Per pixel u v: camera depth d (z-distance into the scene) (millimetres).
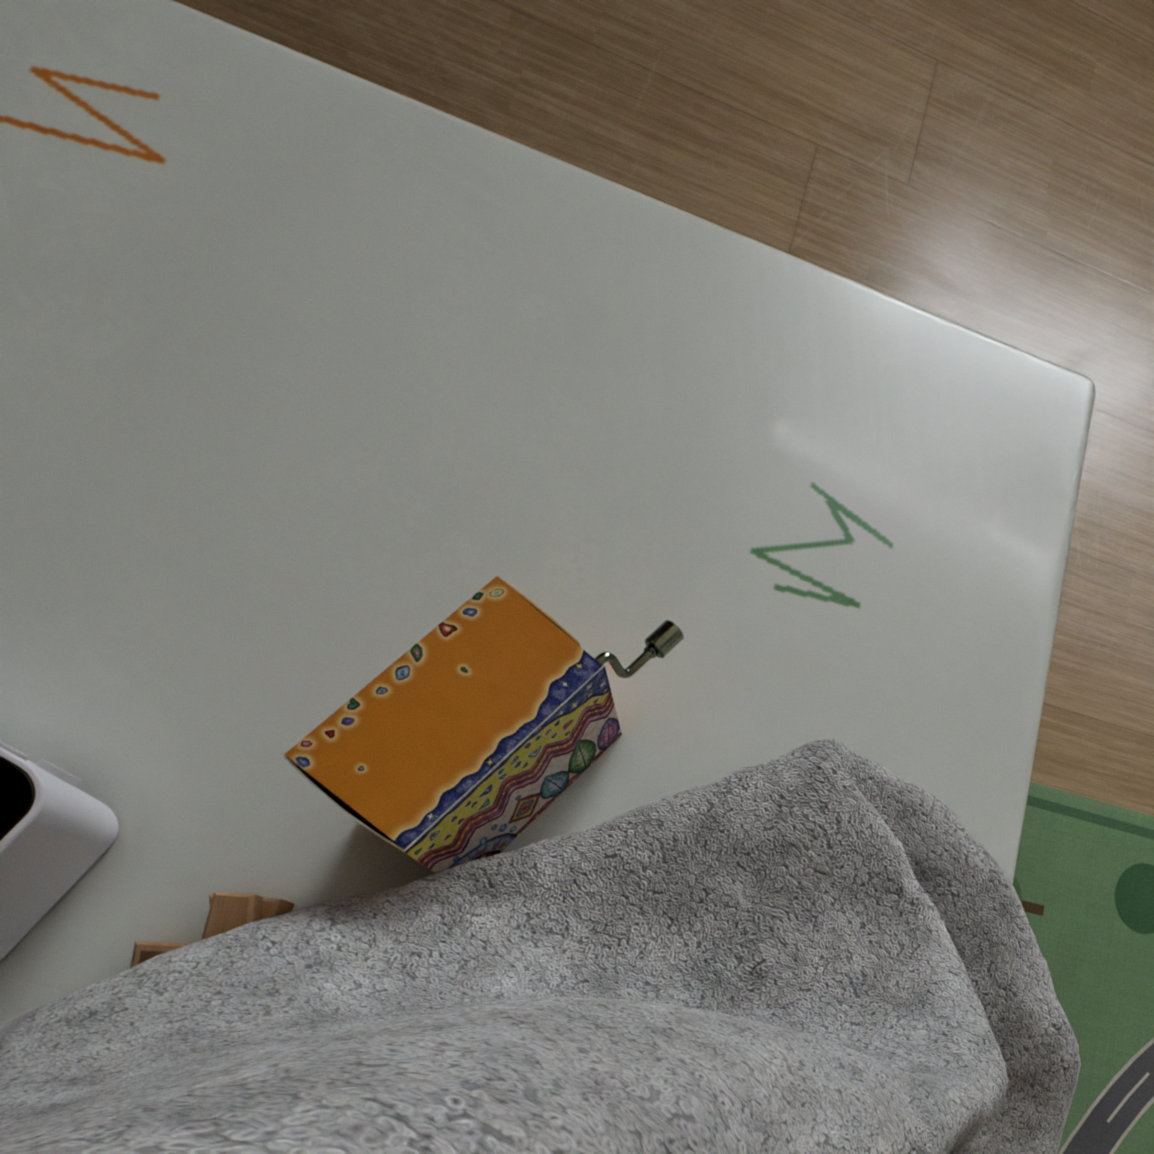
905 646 274
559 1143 74
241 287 236
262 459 230
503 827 220
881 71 1015
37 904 197
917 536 281
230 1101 59
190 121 239
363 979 177
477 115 869
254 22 821
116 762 211
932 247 996
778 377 276
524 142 878
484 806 201
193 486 225
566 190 266
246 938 177
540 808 233
